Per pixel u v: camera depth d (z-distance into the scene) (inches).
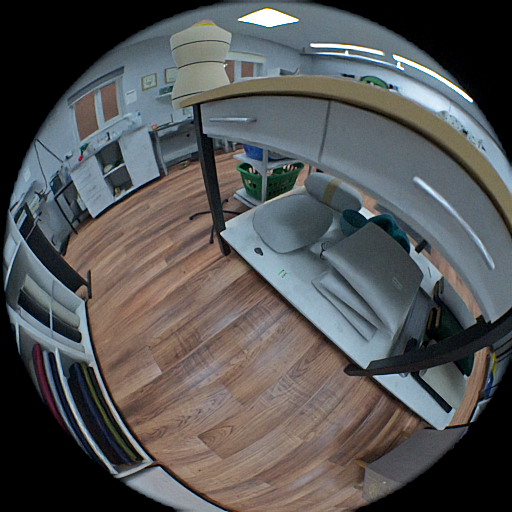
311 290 27.45
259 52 47.85
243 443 17.03
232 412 21.29
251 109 10.15
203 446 15.37
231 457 14.42
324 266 30.49
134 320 29.93
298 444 16.90
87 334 21.91
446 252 5.95
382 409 19.18
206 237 46.10
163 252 42.40
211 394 23.15
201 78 14.89
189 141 84.17
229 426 19.31
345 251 19.31
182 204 56.43
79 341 19.29
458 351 5.15
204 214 52.46
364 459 10.83
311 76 4.38
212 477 9.49
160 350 27.01
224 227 34.80
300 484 8.75
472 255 3.80
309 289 27.56
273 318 33.25
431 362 8.16
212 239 44.43
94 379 14.77
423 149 4.03
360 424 18.04
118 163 47.76
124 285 35.07
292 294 26.94
